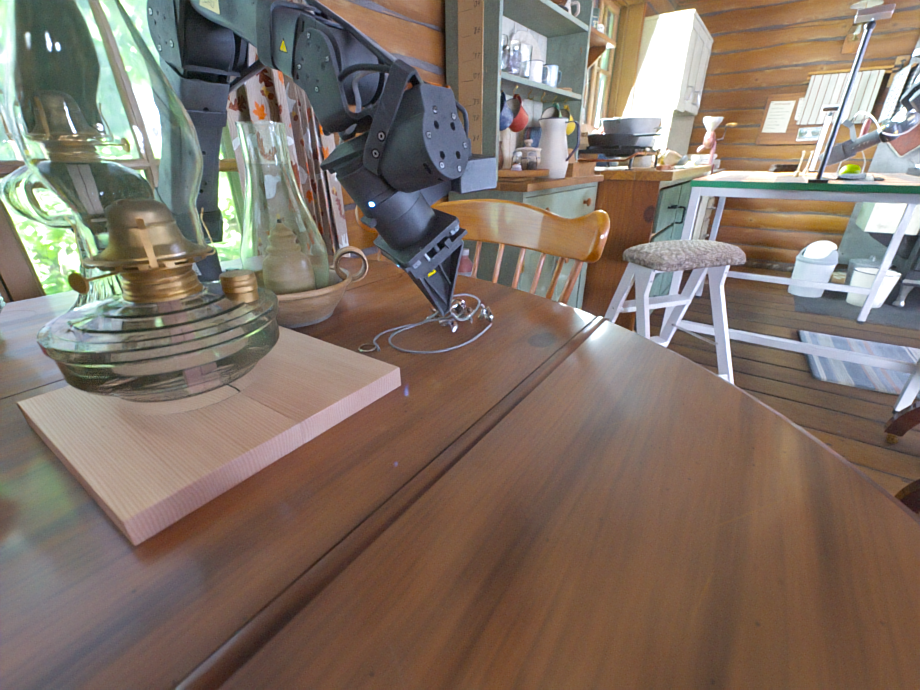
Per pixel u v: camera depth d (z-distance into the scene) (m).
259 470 0.298
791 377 1.950
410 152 0.338
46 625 0.200
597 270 2.171
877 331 2.454
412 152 0.337
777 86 3.331
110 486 0.257
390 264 0.867
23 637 0.195
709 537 0.246
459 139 0.361
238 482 0.286
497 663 0.185
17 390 0.403
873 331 2.453
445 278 0.499
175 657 0.187
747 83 3.418
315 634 0.196
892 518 0.258
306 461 0.308
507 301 0.644
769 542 0.242
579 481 0.288
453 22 1.339
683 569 0.227
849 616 0.203
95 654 0.189
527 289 1.644
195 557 0.234
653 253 1.351
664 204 1.980
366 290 0.700
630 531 0.250
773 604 0.209
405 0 1.222
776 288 3.248
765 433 0.337
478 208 0.873
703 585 0.218
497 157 1.431
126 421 0.320
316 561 0.232
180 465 0.274
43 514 0.263
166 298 0.318
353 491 0.280
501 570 0.226
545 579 0.221
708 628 0.198
